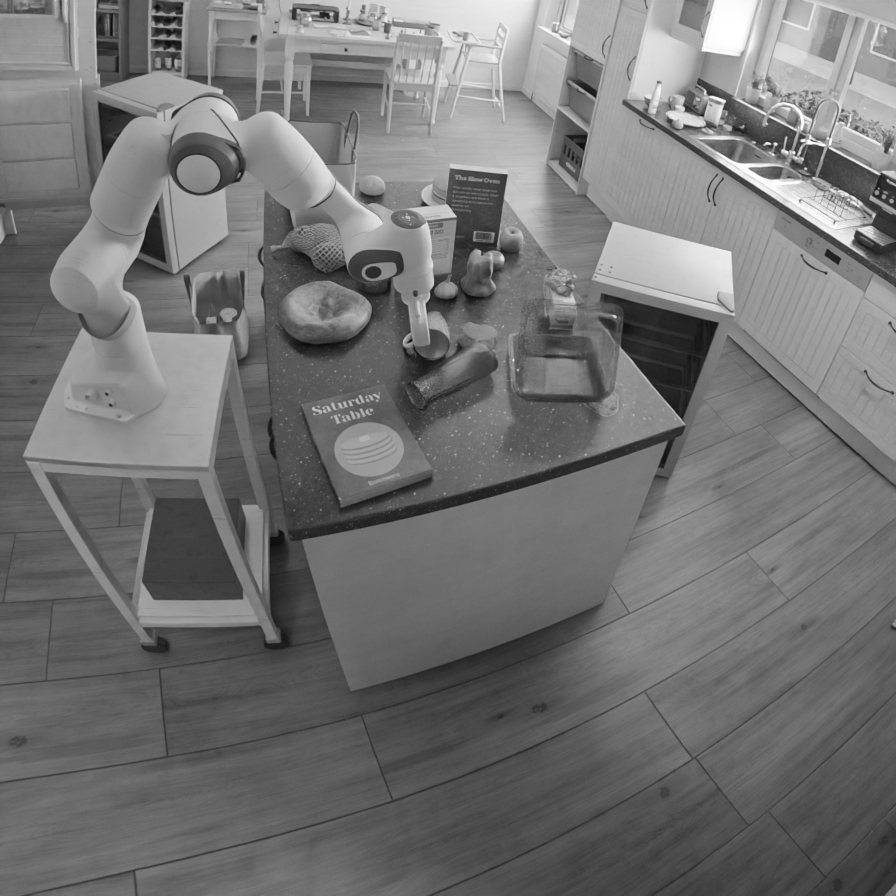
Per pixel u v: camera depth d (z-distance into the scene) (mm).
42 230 2019
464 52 5421
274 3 4755
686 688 1245
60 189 1983
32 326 1533
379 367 1118
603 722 1104
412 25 5049
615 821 842
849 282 2417
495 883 639
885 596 1642
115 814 454
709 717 1164
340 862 581
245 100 4319
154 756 609
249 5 4466
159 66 4146
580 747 1022
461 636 1134
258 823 588
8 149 1739
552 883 666
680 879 715
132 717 660
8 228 1864
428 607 1006
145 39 4111
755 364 2905
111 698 670
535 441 1060
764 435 2400
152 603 837
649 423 1190
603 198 4063
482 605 1118
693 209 3277
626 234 2153
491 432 1049
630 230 2192
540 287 1590
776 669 1339
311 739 828
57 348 1519
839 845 807
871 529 1950
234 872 471
